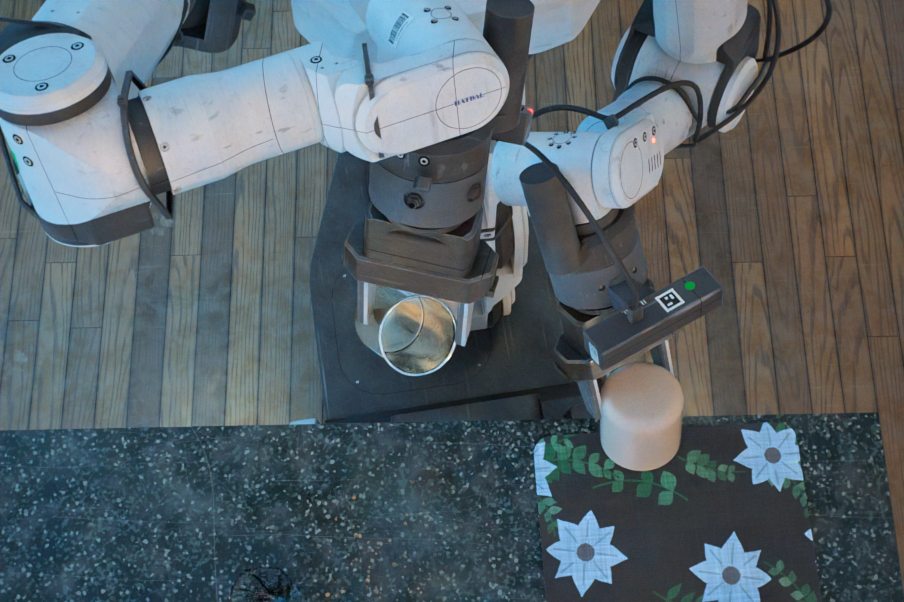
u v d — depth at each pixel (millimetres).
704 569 1347
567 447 1394
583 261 1161
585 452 1392
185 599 1343
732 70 1305
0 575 1353
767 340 2405
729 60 1300
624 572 1347
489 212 1651
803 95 2587
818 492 1377
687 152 2544
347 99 881
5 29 920
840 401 2363
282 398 2373
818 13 2654
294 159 2545
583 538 1359
